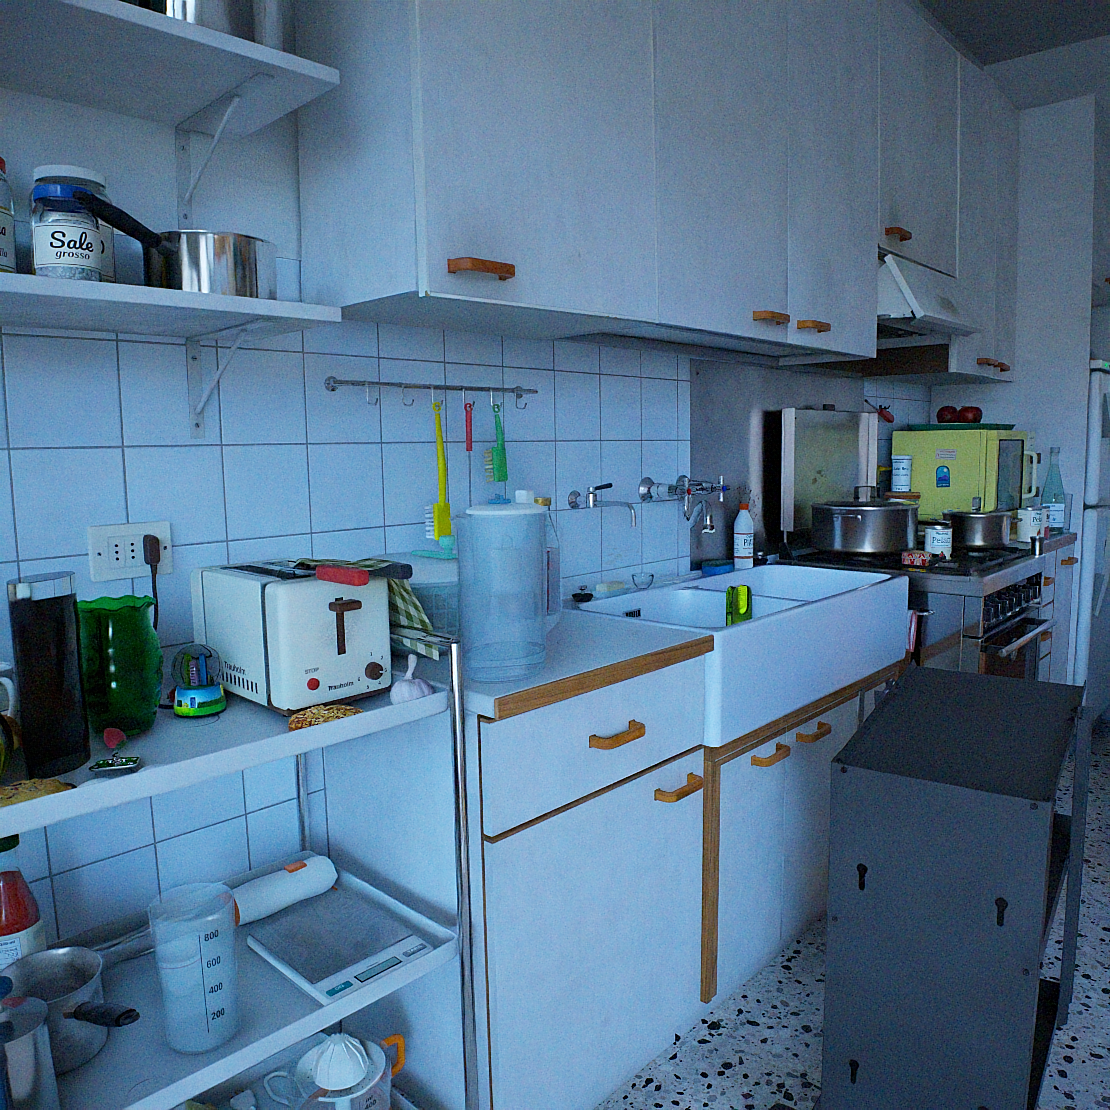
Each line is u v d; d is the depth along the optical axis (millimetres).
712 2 1648
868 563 2382
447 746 1265
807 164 1953
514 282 1325
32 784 830
